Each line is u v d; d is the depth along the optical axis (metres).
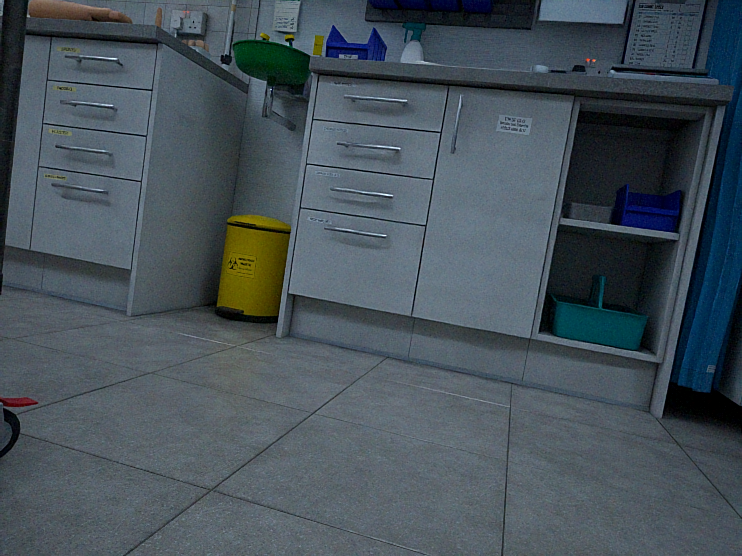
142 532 0.643
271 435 0.991
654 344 1.599
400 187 1.708
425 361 1.774
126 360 1.313
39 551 0.583
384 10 2.092
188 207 2.009
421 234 1.697
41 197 1.880
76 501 0.686
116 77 1.783
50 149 1.862
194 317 1.955
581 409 1.513
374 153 1.725
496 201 1.634
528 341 1.689
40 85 1.862
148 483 0.757
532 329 1.642
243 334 1.800
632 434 1.353
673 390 1.897
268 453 0.914
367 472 0.899
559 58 1.955
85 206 1.835
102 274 1.906
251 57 1.873
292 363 1.525
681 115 1.552
